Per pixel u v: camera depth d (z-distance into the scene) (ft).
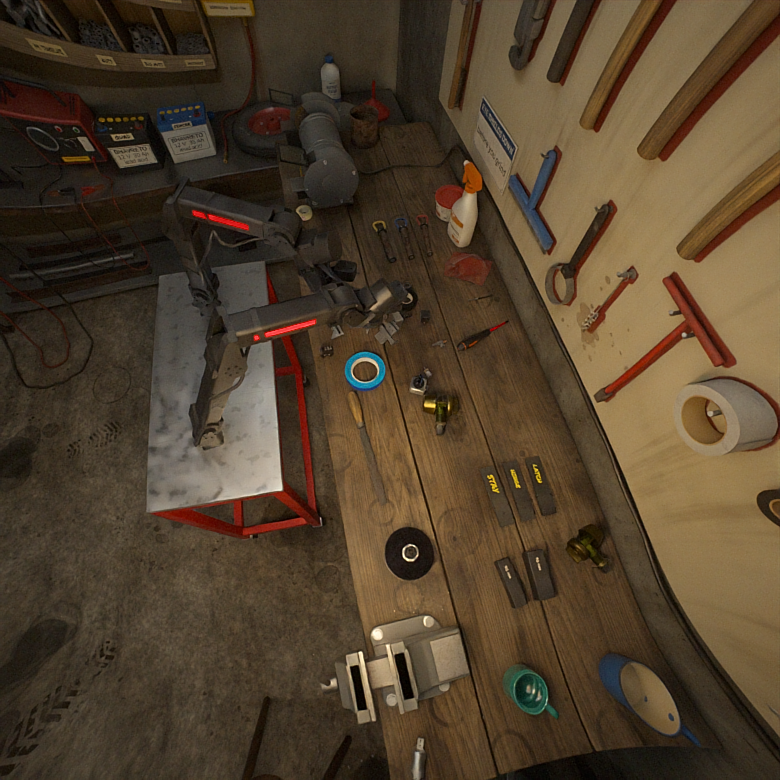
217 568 5.776
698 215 1.906
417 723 2.680
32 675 5.245
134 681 5.154
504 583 3.026
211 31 5.417
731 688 2.505
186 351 3.816
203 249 3.267
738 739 2.633
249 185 7.773
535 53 2.851
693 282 1.998
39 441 6.523
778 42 1.707
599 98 2.247
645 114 2.092
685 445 2.250
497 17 3.249
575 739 2.671
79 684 5.174
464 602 3.025
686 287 2.044
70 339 7.371
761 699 2.310
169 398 3.611
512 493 3.359
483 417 3.658
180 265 7.365
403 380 3.807
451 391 3.764
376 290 2.729
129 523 6.008
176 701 5.064
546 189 3.121
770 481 1.855
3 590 5.626
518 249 3.896
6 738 5.079
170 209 2.652
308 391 6.973
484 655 2.867
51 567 5.717
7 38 4.998
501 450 3.530
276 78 6.113
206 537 5.955
